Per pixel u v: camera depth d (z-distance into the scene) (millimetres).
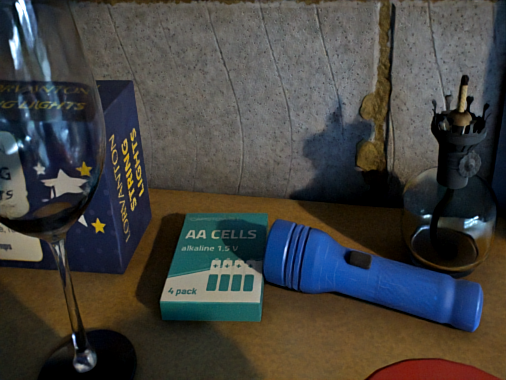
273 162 532
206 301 393
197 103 524
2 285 448
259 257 432
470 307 362
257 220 475
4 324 410
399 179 508
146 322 403
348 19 458
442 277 376
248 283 407
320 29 467
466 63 451
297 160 525
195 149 546
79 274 455
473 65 450
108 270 451
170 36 502
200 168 554
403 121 484
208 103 521
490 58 445
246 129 523
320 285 398
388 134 492
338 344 375
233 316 396
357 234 478
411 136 488
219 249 443
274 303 412
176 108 532
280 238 405
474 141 384
